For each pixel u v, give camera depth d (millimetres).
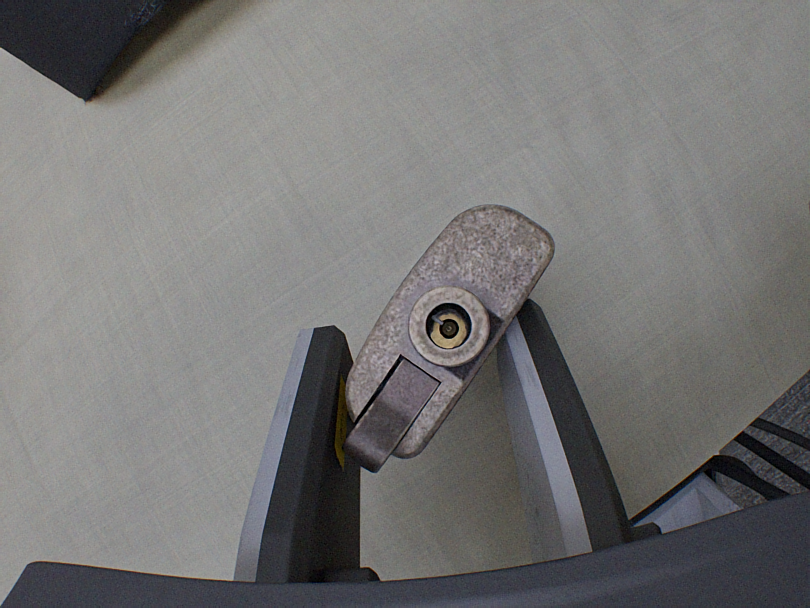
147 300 173
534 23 164
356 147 168
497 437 157
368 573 59
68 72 160
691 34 157
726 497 191
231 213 171
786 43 153
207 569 164
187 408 169
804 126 150
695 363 151
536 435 65
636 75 159
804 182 149
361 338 164
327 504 68
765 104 153
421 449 81
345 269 165
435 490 158
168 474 168
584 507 53
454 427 159
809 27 152
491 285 81
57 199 181
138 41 183
